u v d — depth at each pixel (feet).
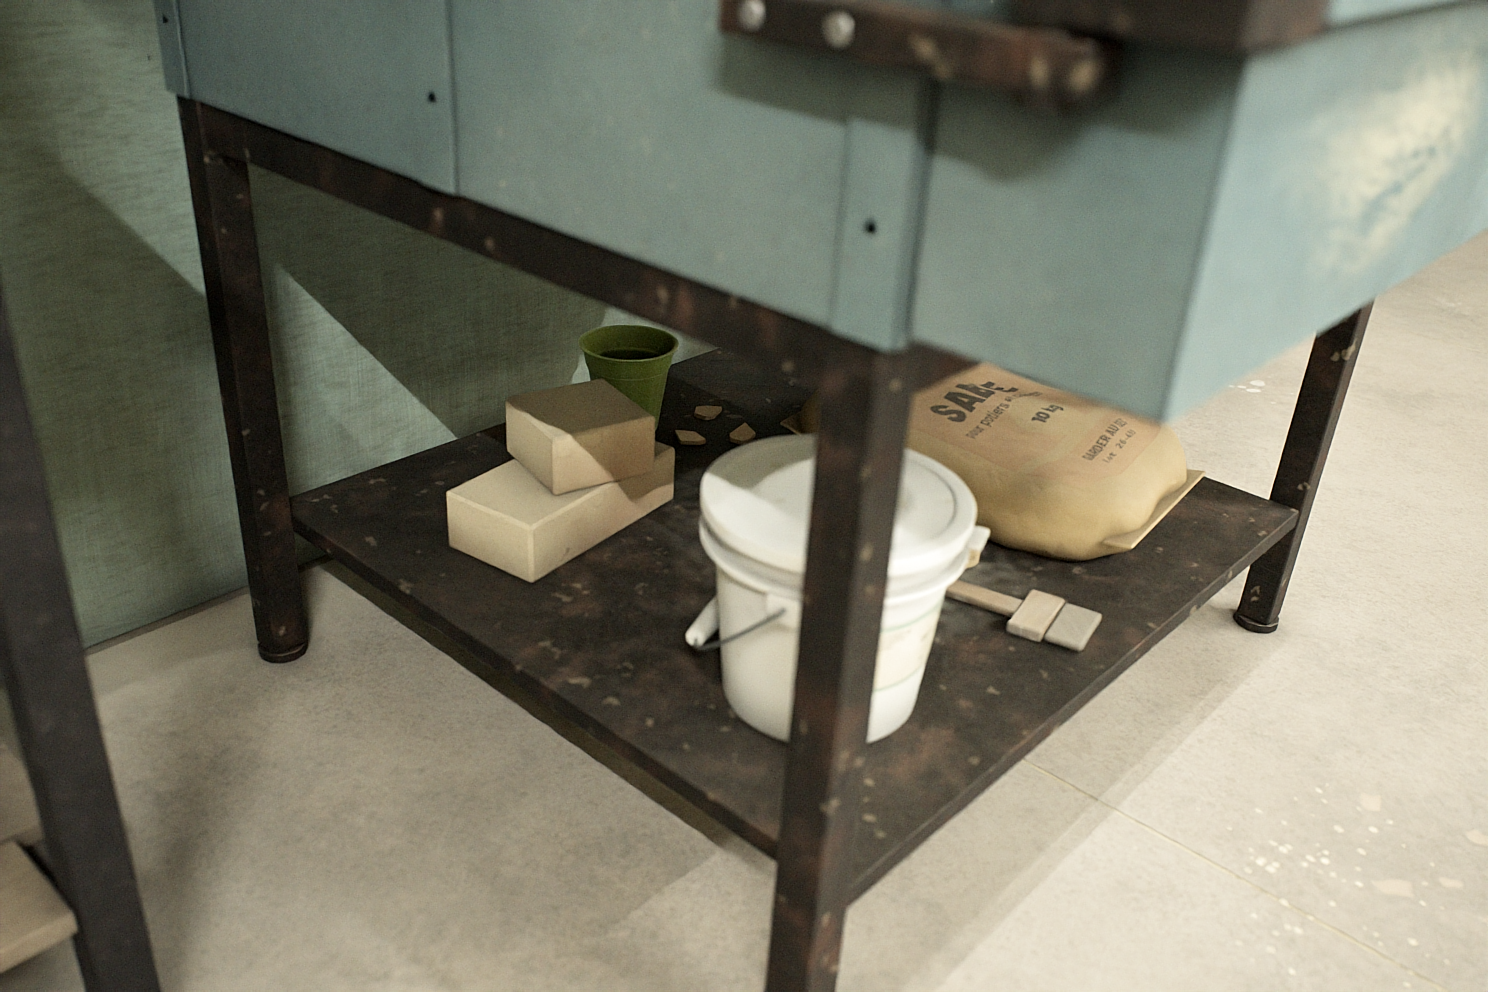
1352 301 2.483
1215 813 4.183
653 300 2.657
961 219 2.095
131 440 4.460
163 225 4.273
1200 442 6.727
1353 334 4.532
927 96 2.048
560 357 5.843
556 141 2.678
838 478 2.442
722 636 3.536
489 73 2.753
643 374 4.900
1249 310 2.066
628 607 4.025
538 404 4.313
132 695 4.400
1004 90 1.832
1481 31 2.474
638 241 2.607
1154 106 1.820
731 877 3.812
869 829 3.207
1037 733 3.602
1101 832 4.073
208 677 4.511
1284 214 2.027
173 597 4.805
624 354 5.185
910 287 2.206
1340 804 4.257
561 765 4.208
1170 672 4.870
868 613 2.593
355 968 3.443
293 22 3.198
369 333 5.030
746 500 3.350
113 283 4.219
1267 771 4.386
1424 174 2.537
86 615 4.571
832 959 3.087
